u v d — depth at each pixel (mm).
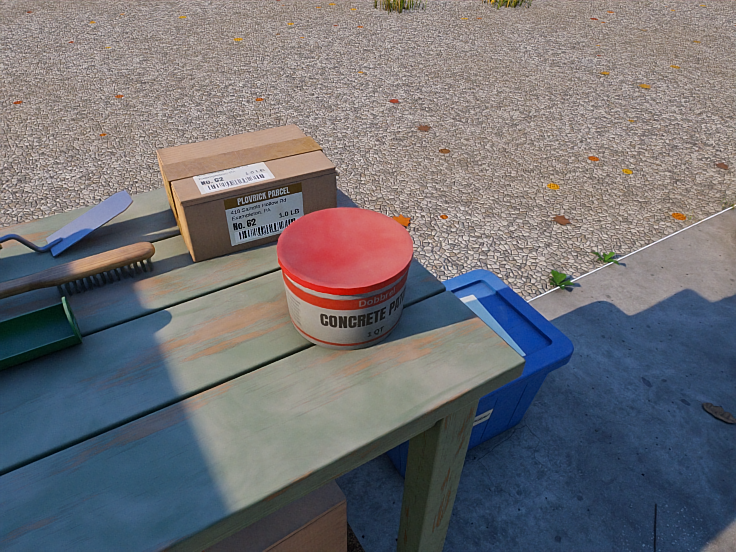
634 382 1618
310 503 845
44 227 801
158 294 690
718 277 2014
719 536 1264
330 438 531
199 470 502
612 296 1920
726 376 1642
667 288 1960
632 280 1992
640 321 1823
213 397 567
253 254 759
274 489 489
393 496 1327
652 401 1565
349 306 570
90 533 455
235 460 511
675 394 1586
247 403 562
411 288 708
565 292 1933
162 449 518
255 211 737
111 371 591
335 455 517
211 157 767
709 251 2141
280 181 729
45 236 784
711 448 1447
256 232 758
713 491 1351
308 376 591
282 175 733
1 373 587
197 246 727
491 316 1387
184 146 795
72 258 745
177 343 625
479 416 1297
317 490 862
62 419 542
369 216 654
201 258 742
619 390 1594
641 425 1500
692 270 2044
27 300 677
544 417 1515
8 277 711
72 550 445
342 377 591
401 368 602
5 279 708
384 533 1256
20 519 464
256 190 720
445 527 887
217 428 538
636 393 1586
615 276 2008
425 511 803
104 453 514
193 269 731
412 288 708
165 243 776
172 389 574
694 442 1460
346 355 616
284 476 499
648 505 1320
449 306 682
